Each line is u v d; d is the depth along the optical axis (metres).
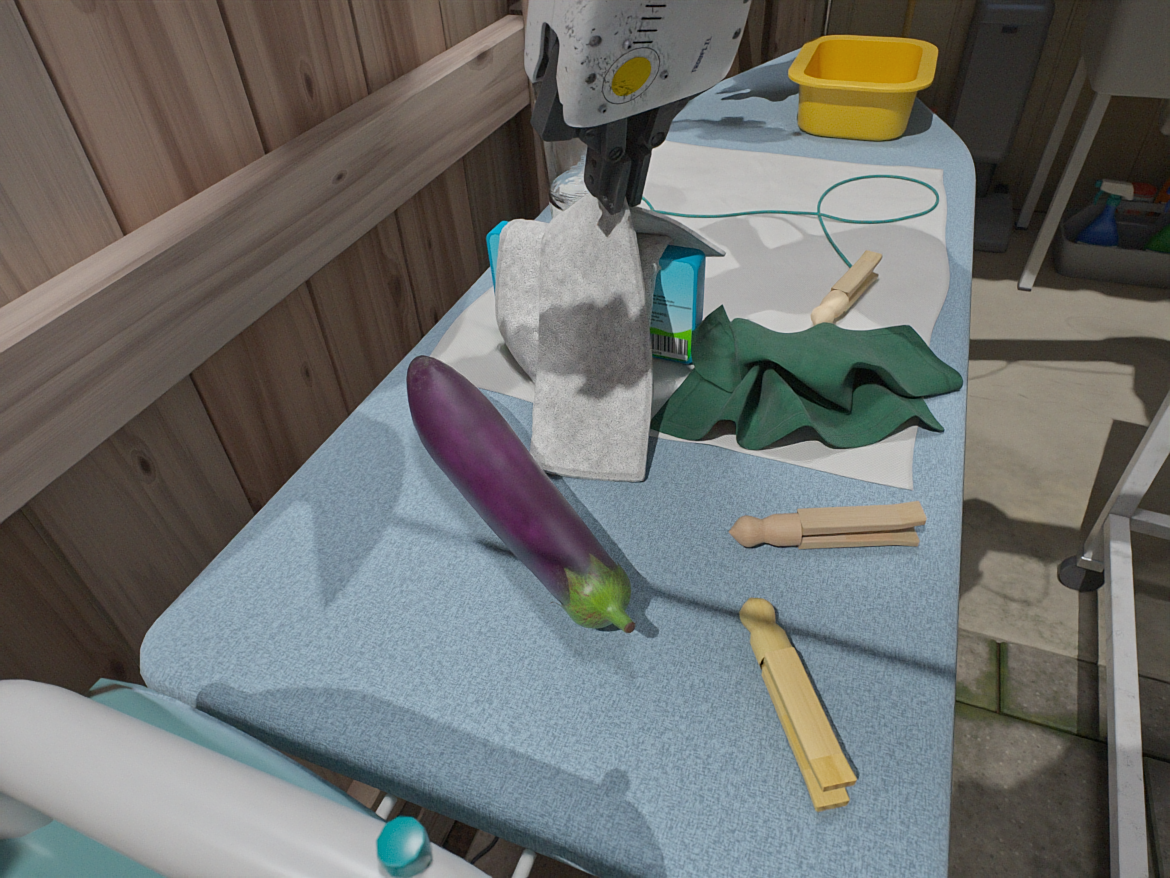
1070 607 1.413
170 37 0.500
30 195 0.439
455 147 0.774
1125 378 1.902
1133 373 1.915
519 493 0.394
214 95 0.540
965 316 0.571
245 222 0.540
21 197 0.435
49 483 0.444
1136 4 1.719
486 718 0.345
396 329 0.811
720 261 0.643
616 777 0.323
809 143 0.827
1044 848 1.110
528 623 0.382
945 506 0.428
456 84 0.752
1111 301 2.160
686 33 0.353
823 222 0.687
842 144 0.820
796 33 2.248
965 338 0.550
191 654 0.377
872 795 0.312
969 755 1.216
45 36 0.429
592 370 0.489
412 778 0.329
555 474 0.457
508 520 0.388
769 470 0.455
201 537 0.614
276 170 0.566
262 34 0.569
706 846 0.301
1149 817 1.145
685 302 0.504
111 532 0.535
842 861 0.294
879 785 0.315
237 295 0.547
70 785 0.203
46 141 0.441
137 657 0.583
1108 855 1.100
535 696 0.352
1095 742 1.223
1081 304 2.155
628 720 0.341
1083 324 2.083
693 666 0.360
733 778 0.320
